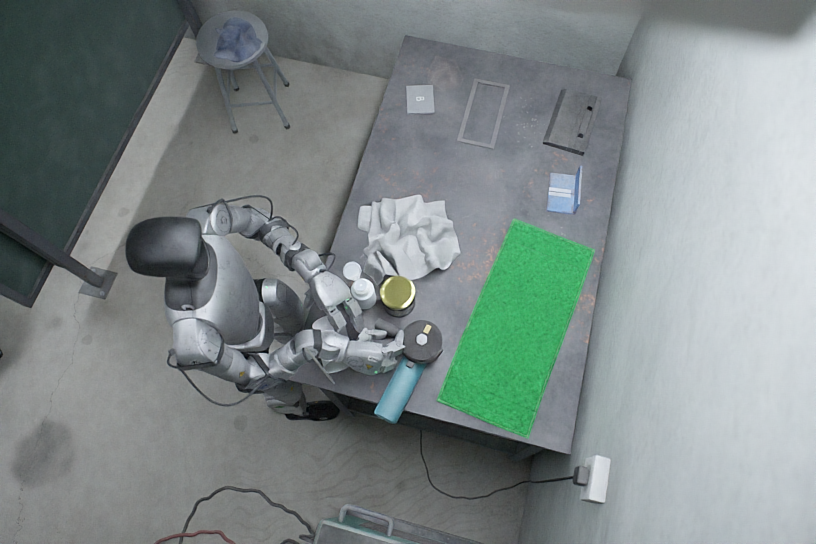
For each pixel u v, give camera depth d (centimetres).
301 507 210.2
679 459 82.5
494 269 155.8
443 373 146.4
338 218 252.1
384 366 136.6
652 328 109.2
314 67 281.9
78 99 213.2
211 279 121.4
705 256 91.1
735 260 79.6
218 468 215.6
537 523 176.5
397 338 135.6
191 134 269.3
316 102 274.5
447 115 174.6
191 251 105.4
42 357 232.2
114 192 258.9
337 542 134.1
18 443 220.2
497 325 150.3
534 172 166.9
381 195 165.2
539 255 157.1
